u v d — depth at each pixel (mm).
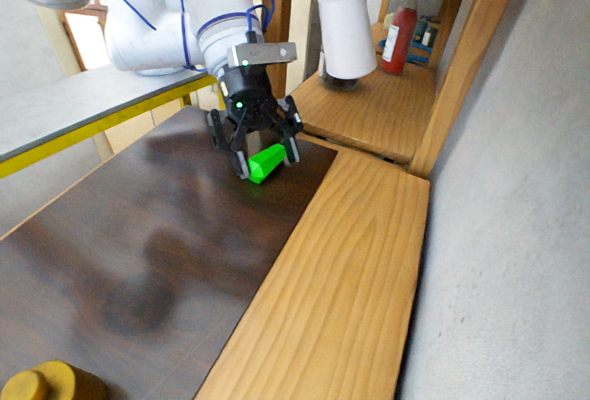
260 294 308
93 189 388
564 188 149
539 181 178
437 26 1095
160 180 414
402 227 394
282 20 442
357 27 252
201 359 249
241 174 397
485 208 258
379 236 380
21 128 547
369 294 318
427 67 979
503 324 162
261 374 248
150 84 729
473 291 221
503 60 328
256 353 262
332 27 256
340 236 375
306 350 268
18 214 1084
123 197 383
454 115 425
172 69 778
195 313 281
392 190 447
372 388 245
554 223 148
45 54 981
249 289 307
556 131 174
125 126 1924
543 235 155
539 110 205
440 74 999
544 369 116
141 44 439
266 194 412
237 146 389
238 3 361
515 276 170
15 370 217
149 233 345
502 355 150
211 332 269
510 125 256
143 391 222
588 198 127
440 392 202
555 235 144
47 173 1157
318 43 1840
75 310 264
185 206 383
